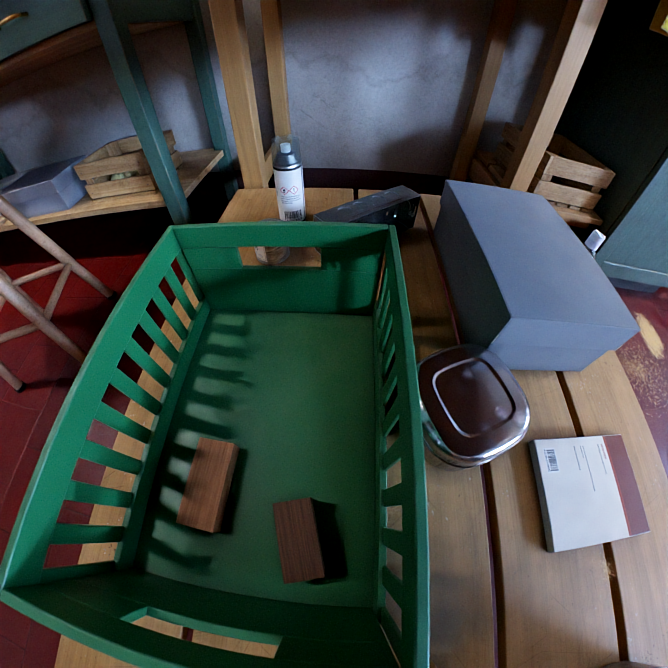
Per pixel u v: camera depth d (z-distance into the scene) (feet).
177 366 1.061
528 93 2.236
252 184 2.075
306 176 3.423
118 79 1.348
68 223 3.617
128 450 0.953
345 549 0.773
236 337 1.240
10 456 1.601
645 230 1.820
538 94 1.368
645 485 0.797
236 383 1.111
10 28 0.900
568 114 2.189
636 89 1.369
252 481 0.896
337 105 2.660
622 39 1.328
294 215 1.667
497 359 0.951
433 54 2.118
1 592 0.310
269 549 0.773
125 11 1.122
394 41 2.067
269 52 2.058
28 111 2.396
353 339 1.227
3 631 0.928
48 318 1.667
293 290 1.195
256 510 0.842
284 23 1.985
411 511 0.455
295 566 0.660
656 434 1.631
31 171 2.410
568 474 0.833
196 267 1.107
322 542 0.787
